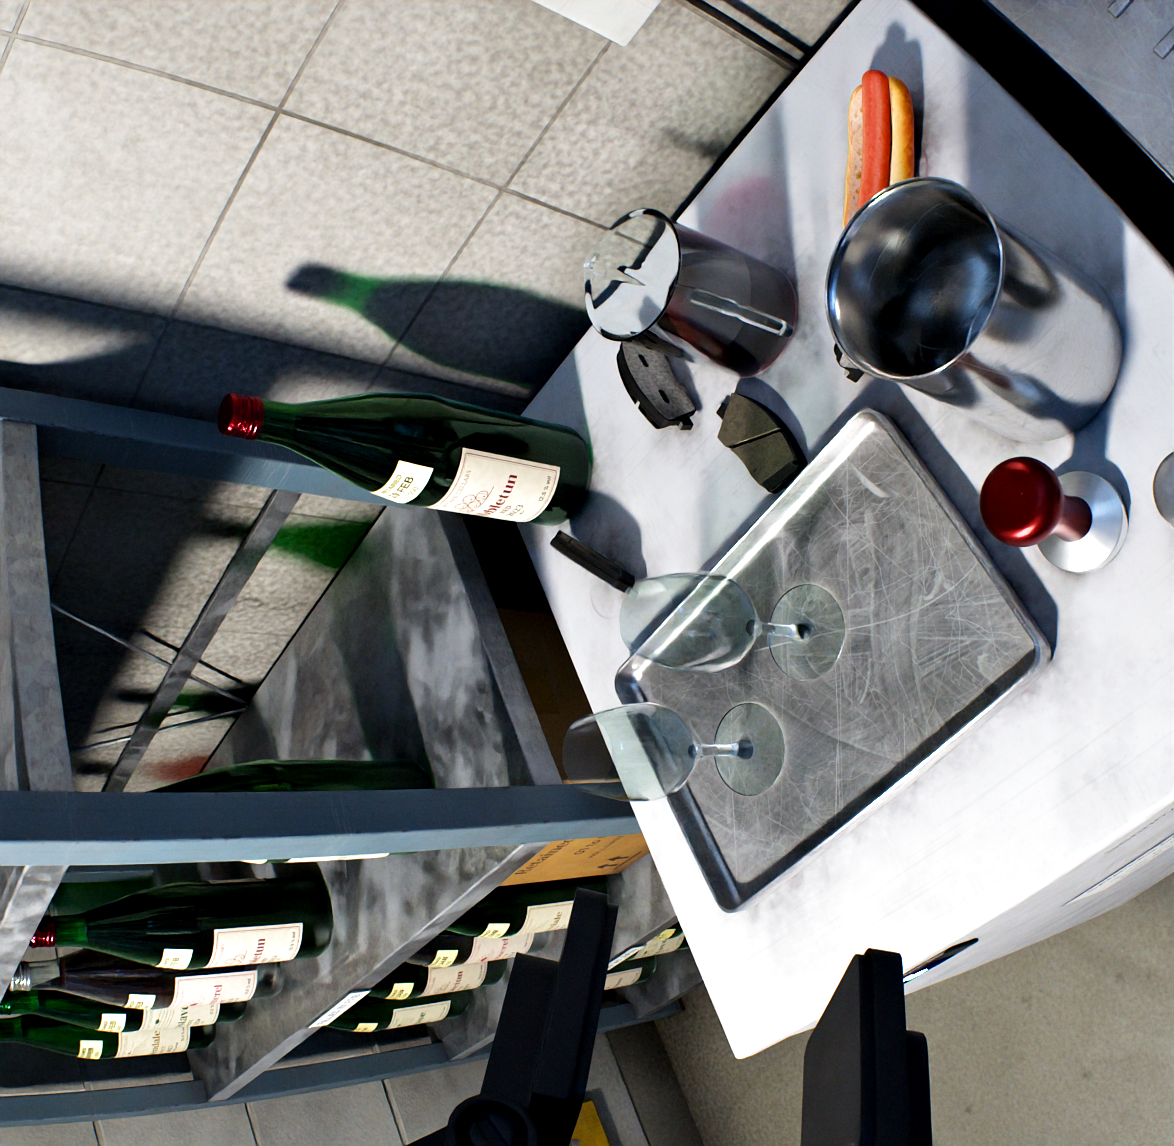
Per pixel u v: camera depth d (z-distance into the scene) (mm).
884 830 692
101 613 1091
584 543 936
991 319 498
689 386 859
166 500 996
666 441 873
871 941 690
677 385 858
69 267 753
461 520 1035
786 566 770
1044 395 567
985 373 534
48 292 762
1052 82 943
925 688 677
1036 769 617
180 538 1046
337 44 693
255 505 1049
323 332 906
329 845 745
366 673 1090
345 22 682
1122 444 592
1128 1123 1294
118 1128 1306
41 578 714
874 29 743
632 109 828
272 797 723
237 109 705
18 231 708
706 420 843
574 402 962
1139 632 576
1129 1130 1290
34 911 678
